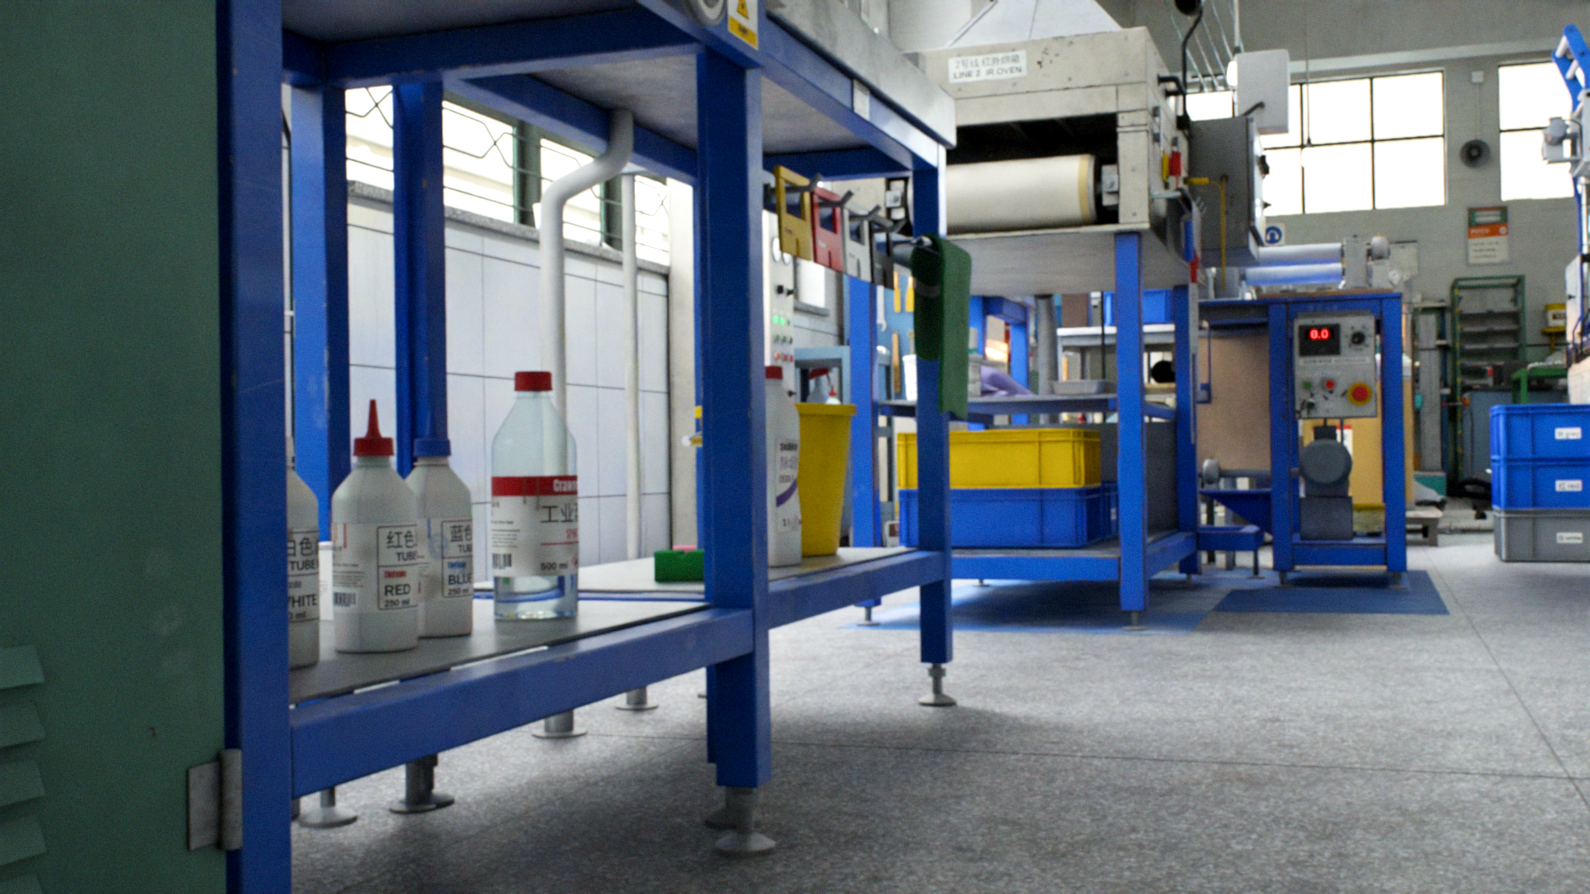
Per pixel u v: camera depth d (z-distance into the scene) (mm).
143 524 697
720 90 1456
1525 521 5122
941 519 2311
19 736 625
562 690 1098
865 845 1478
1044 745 1982
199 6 737
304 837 1546
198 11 736
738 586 1448
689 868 1404
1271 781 1740
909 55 2185
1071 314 5050
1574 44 6058
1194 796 1670
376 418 1118
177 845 713
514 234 4017
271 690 805
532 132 4416
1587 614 3470
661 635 1254
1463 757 1861
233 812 737
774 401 1949
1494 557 5410
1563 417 5086
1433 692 2371
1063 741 2008
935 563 2260
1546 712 2173
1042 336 4514
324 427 1592
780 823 1574
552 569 1305
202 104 738
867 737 2059
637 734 2110
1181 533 4235
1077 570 3306
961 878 1356
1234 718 2164
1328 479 4204
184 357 723
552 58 1514
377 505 1093
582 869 1406
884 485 6471
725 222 1454
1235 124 3951
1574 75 6361
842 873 1379
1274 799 1649
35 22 645
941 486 2311
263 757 798
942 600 2310
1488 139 13031
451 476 1204
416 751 928
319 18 1509
